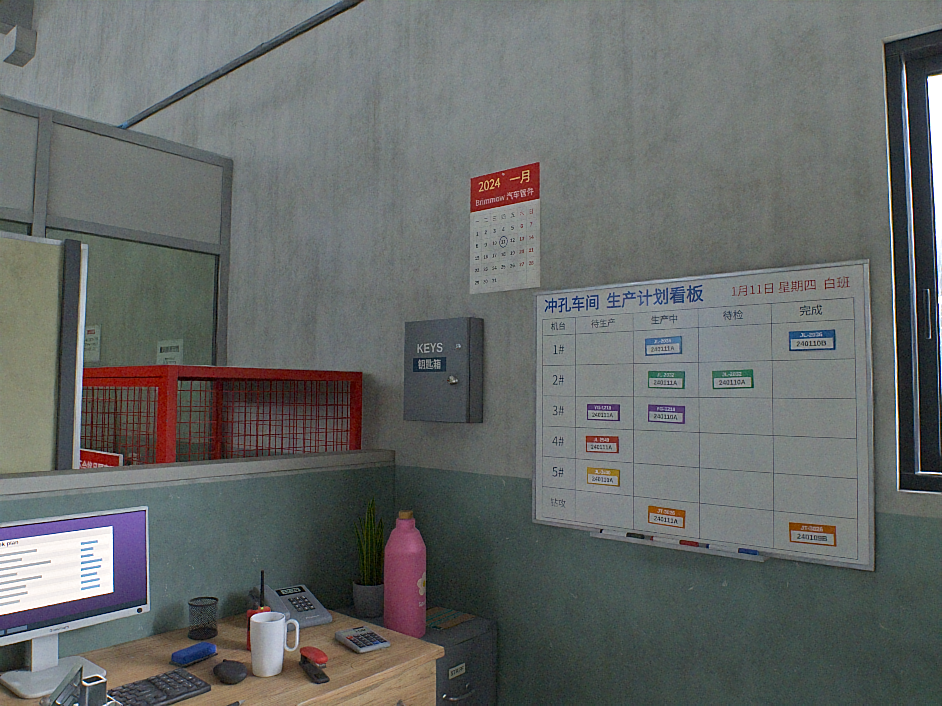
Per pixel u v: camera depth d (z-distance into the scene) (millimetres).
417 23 2745
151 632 1949
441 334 2451
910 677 1574
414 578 2157
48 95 5448
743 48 1904
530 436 2300
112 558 1734
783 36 1835
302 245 3151
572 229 2236
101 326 4521
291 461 2333
